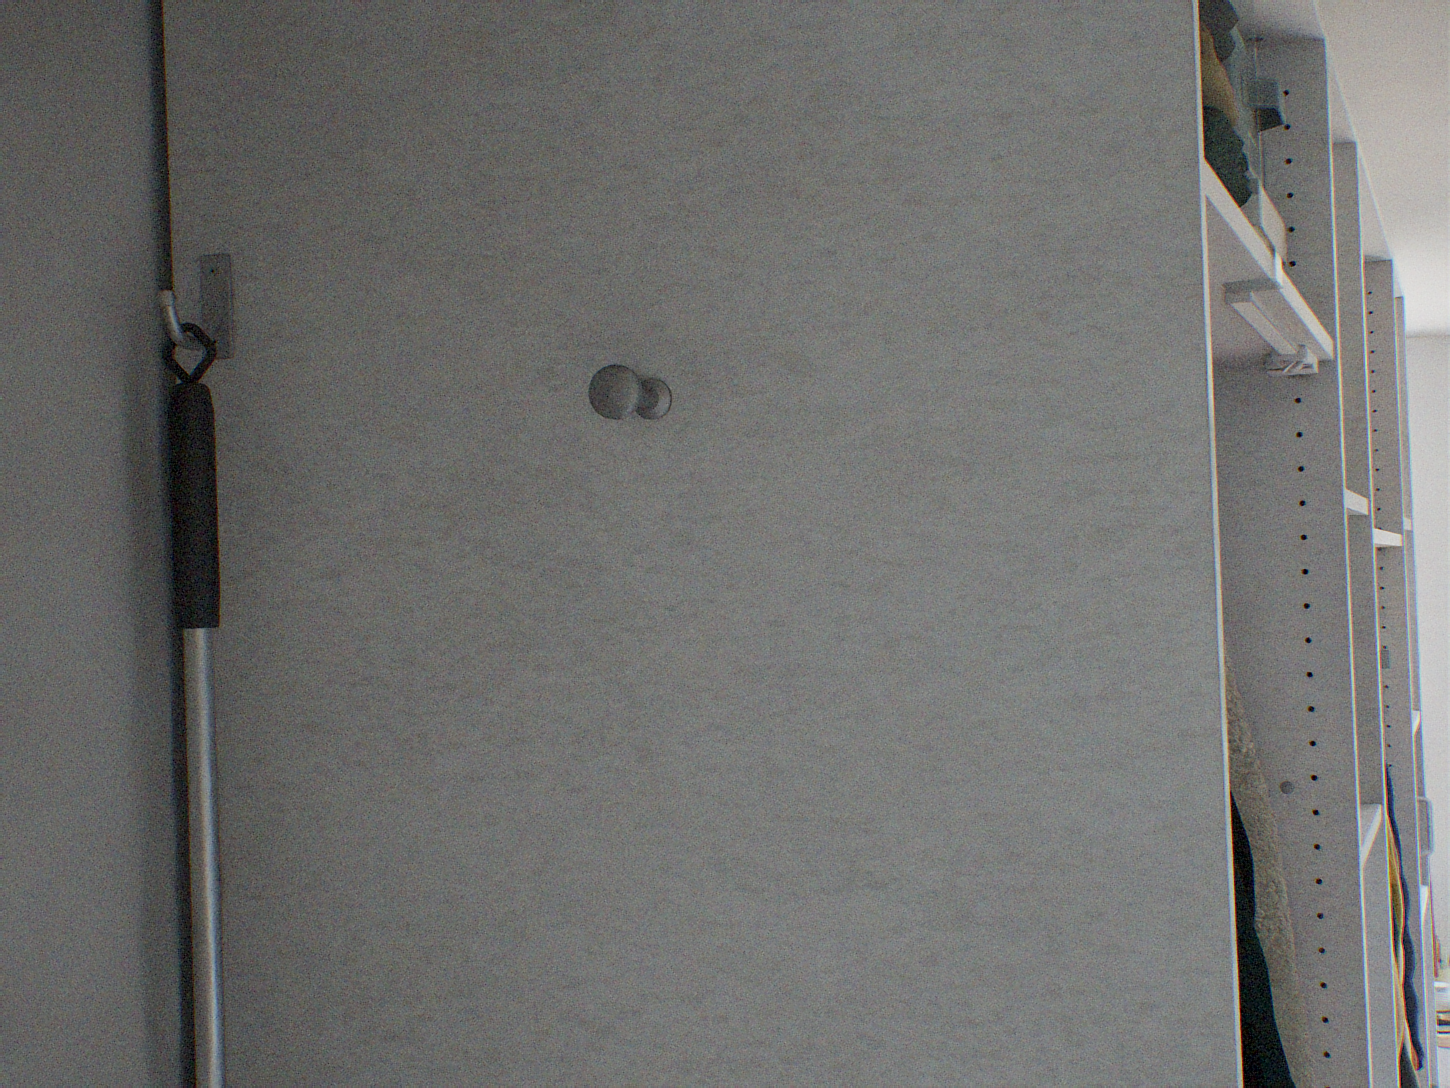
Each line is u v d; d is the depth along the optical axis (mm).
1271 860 1770
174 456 1119
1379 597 3303
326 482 1133
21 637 1058
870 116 1023
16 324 1065
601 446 1074
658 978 1062
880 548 1021
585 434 1078
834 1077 1028
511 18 1094
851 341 1026
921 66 1014
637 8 1068
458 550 1104
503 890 1094
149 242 1174
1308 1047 1774
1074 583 987
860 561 1024
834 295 1030
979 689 1003
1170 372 971
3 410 1052
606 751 1073
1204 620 965
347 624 1128
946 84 1010
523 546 1090
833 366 1030
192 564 1115
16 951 1045
